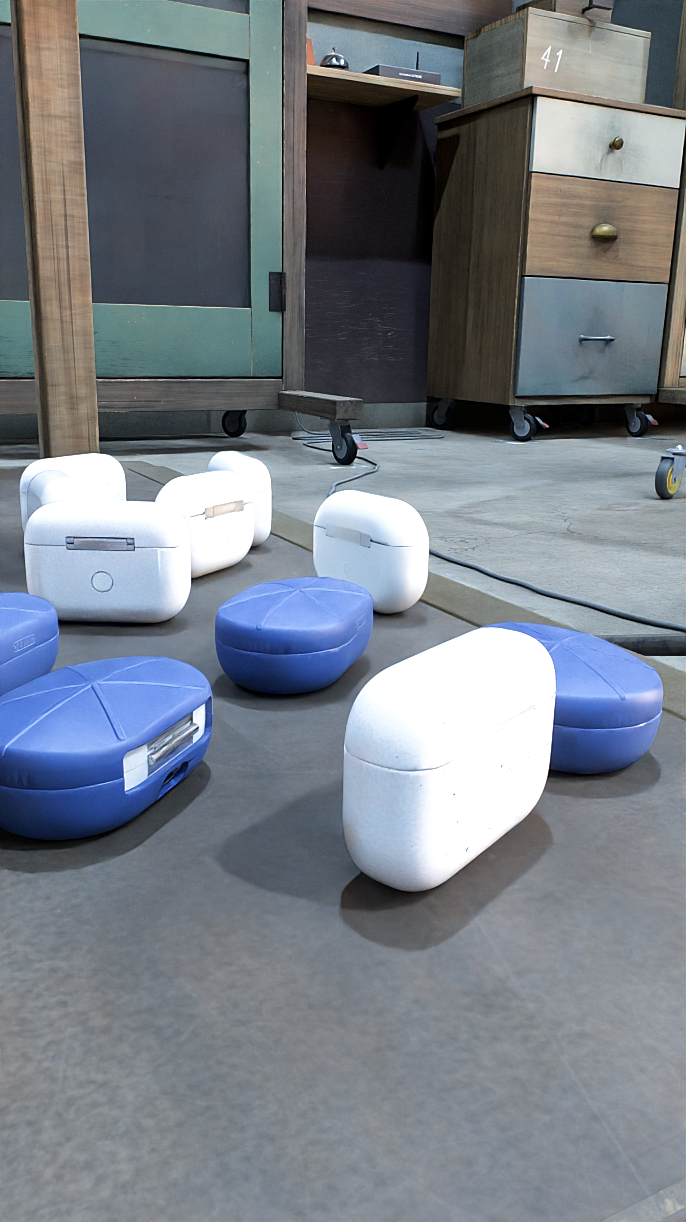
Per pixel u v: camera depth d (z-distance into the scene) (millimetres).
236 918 183
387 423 3167
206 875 197
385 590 370
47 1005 158
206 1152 131
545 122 2573
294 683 289
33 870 198
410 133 2950
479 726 185
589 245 2739
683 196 2868
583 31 2696
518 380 2745
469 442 2787
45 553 352
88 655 330
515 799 205
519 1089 143
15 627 278
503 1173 128
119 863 201
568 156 2632
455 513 1653
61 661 323
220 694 297
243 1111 138
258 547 502
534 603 1098
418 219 3036
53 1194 124
